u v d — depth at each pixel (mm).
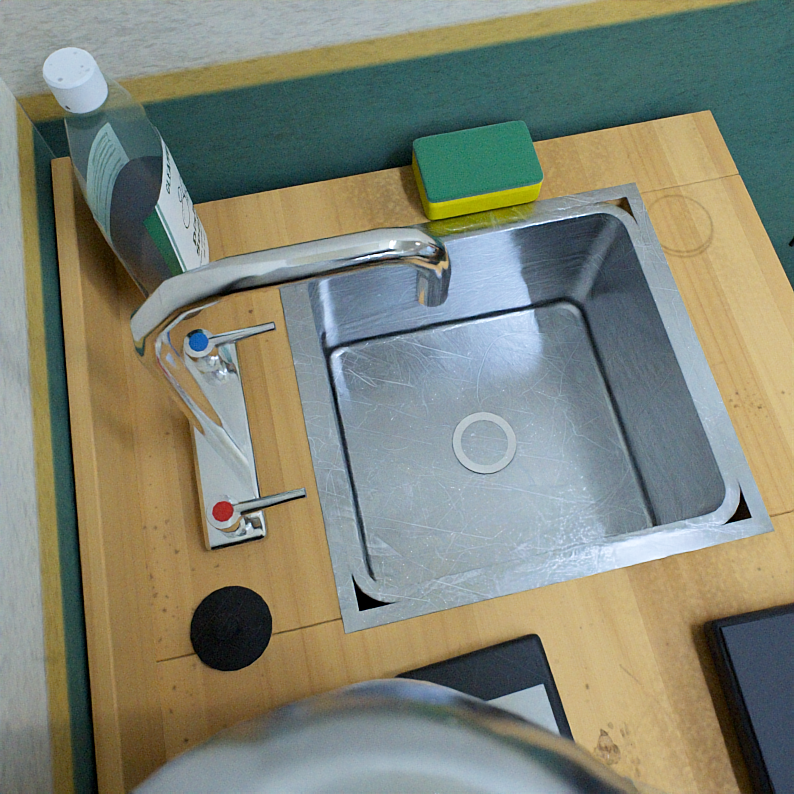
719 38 672
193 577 568
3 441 421
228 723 533
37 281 523
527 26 606
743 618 539
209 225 678
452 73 636
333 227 680
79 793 423
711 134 723
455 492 776
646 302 674
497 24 597
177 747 527
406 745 153
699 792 522
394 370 823
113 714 451
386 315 786
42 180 577
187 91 588
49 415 494
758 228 686
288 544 578
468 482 780
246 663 541
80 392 524
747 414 621
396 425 801
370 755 151
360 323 789
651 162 710
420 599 564
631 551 579
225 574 569
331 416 614
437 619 560
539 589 569
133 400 618
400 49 598
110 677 459
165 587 565
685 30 652
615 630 559
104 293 610
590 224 706
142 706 497
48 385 503
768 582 573
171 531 580
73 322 543
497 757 154
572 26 617
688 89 729
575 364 829
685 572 575
